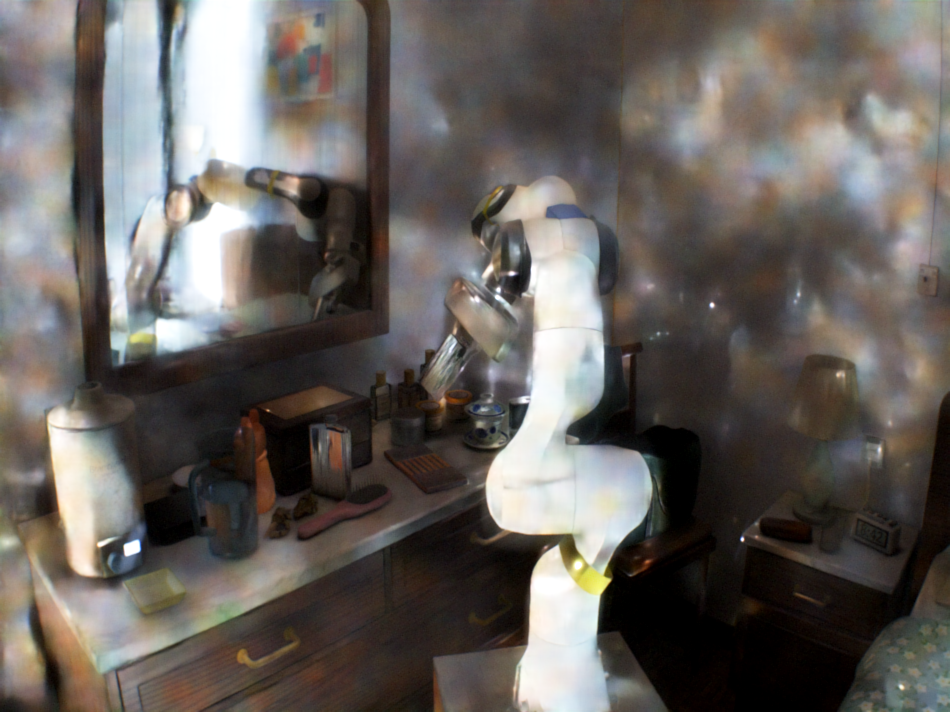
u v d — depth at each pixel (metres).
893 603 1.987
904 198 2.062
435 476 1.585
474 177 2.173
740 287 2.477
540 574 1.184
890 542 1.977
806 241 2.299
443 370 1.770
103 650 0.987
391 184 1.944
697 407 2.648
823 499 2.188
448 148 2.078
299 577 1.247
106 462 1.124
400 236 1.994
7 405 1.265
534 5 2.258
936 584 1.830
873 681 1.423
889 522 1.995
